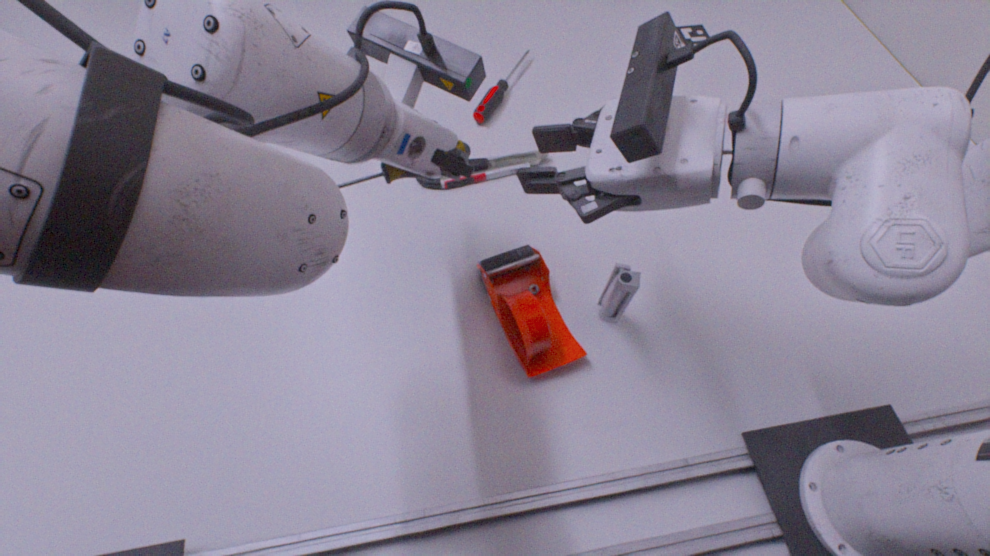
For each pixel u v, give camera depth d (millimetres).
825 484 443
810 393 531
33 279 149
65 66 145
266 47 224
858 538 408
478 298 584
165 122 160
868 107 295
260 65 223
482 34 851
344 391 523
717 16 892
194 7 211
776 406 523
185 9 213
